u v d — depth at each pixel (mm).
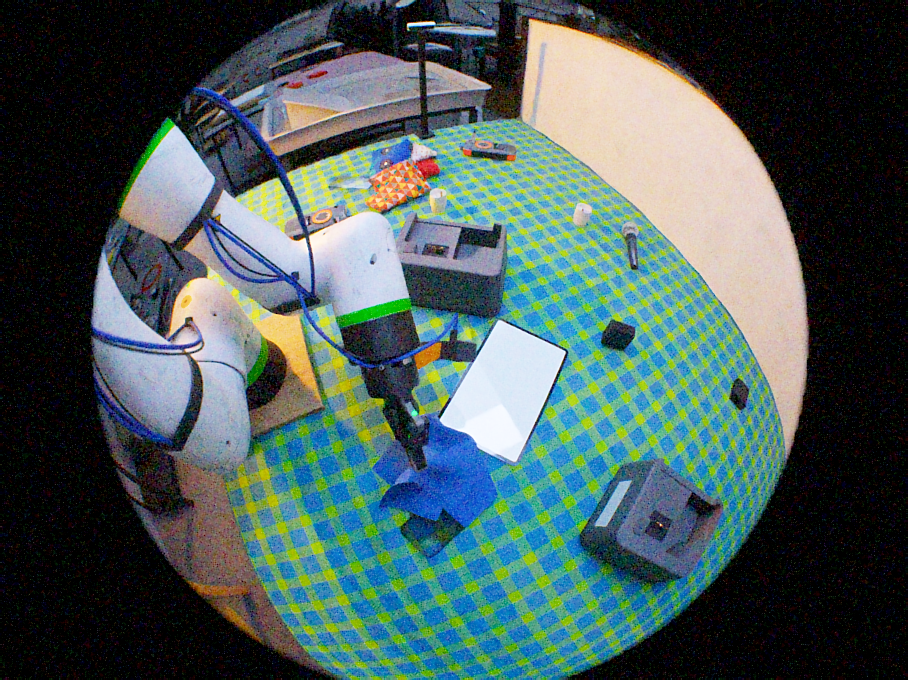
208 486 1246
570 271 762
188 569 920
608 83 720
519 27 4305
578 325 684
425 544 473
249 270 343
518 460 539
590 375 625
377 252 397
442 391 611
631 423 572
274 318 675
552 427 574
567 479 525
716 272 713
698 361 636
